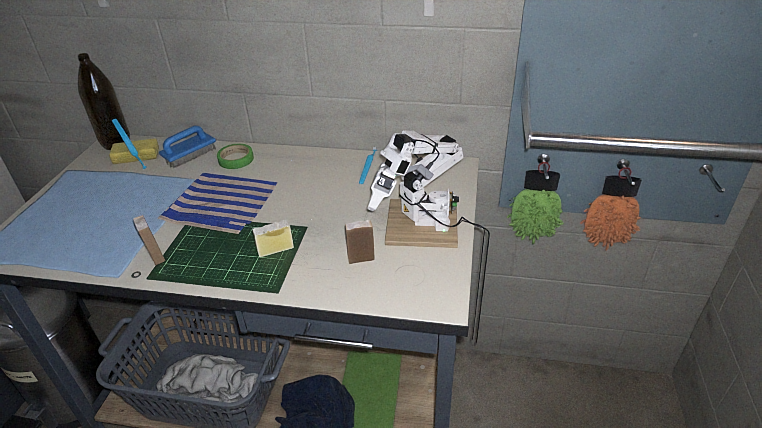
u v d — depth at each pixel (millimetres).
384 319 1086
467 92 1429
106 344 1620
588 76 1330
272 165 1533
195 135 1665
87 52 1550
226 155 1578
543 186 1488
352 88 1478
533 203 1525
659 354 1907
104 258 1239
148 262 1230
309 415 1612
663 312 1783
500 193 1584
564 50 1301
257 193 1423
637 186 1445
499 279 1817
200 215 1349
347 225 1159
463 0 1288
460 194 1399
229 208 1372
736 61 1250
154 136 1694
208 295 1144
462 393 1922
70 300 1721
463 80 1411
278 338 1618
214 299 1139
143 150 1553
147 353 1740
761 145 1065
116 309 2284
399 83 1446
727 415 1539
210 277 1181
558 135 1121
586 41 1280
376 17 1348
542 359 2025
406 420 1646
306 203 1388
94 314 2266
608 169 1476
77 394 1604
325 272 1188
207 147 1585
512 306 1884
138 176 1499
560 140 1120
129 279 1188
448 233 1258
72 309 1699
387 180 1124
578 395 1902
